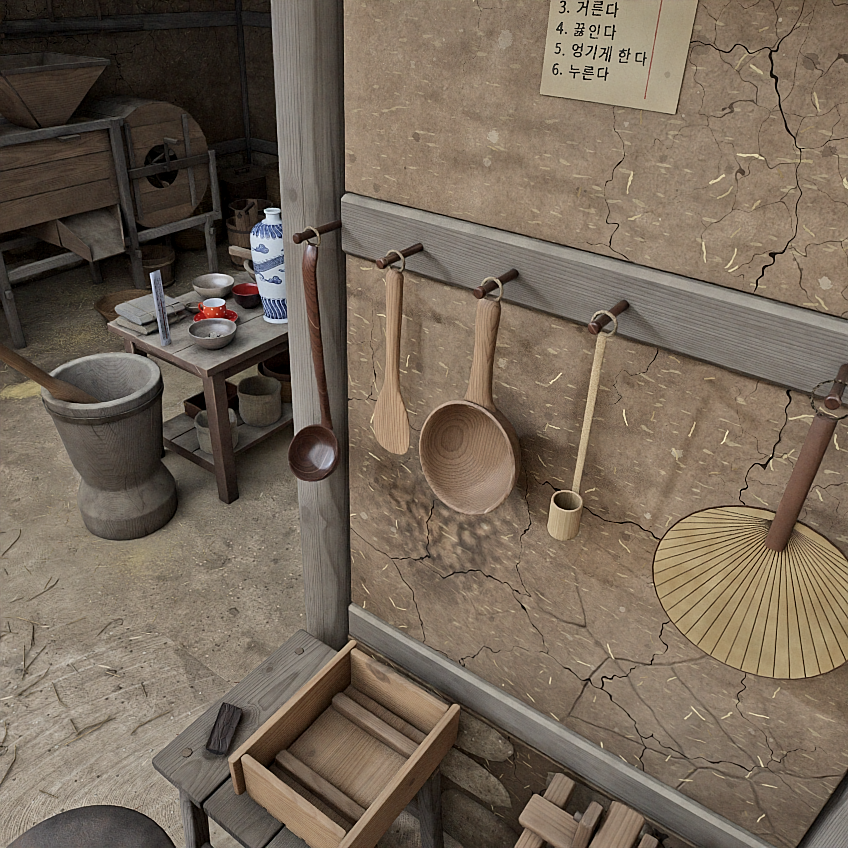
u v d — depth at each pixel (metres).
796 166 0.701
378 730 1.287
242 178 5.022
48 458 2.871
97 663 2.055
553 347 0.959
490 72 0.845
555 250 0.885
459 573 1.271
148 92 4.584
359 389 1.218
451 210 0.960
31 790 1.725
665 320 0.836
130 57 4.398
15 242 3.867
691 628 0.933
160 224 4.133
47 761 1.792
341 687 1.387
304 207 1.077
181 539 2.510
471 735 1.415
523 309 0.961
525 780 1.403
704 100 0.724
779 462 0.842
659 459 0.937
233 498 2.685
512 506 1.127
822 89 0.660
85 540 2.479
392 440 1.115
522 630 1.238
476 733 1.403
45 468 2.815
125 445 2.298
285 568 2.414
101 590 2.292
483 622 1.290
